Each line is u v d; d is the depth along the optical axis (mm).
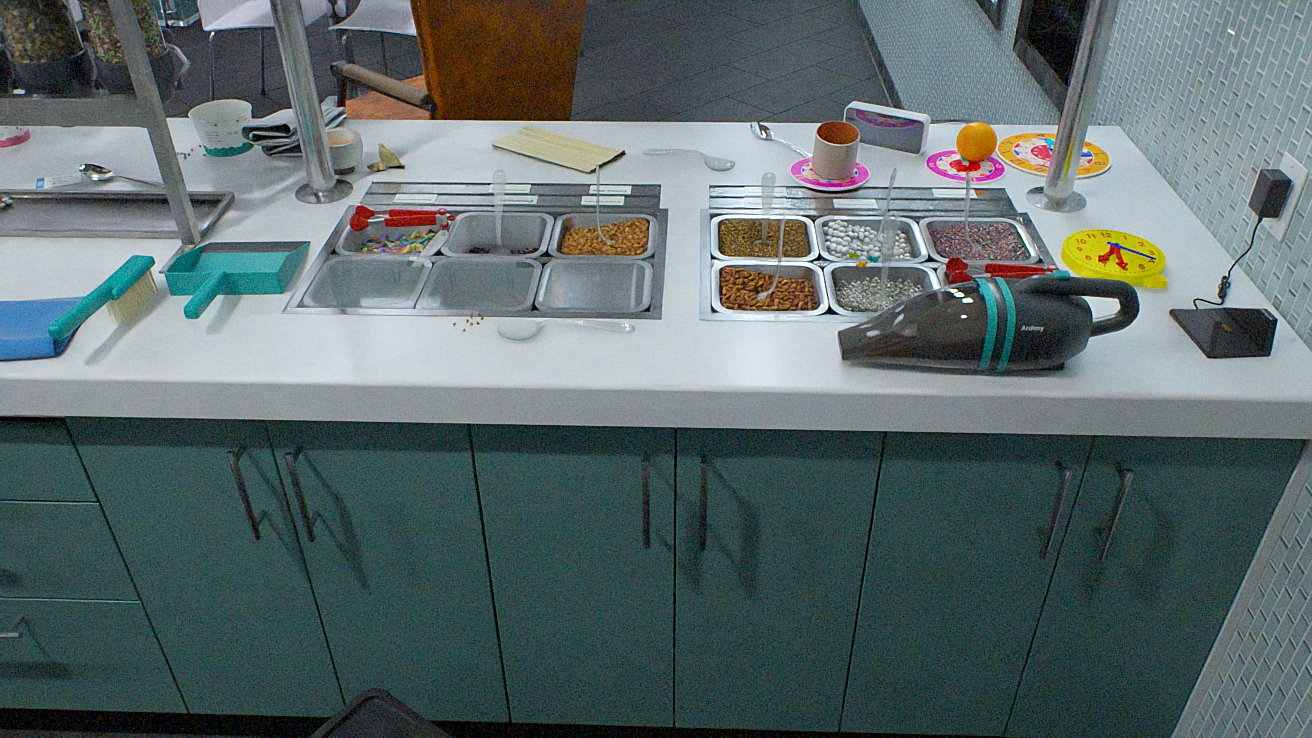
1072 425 1399
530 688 1806
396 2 4361
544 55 3165
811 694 1786
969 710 1795
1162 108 1936
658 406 1407
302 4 4358
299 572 1659
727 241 1738
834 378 1400
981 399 1379
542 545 1603
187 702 1866
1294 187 1496
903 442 1458
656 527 1572
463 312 1542
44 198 1865
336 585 1673
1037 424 1400
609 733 1965
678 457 1490
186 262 1639
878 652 1717
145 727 1983
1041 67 2575
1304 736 1458
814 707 1806
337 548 1624
